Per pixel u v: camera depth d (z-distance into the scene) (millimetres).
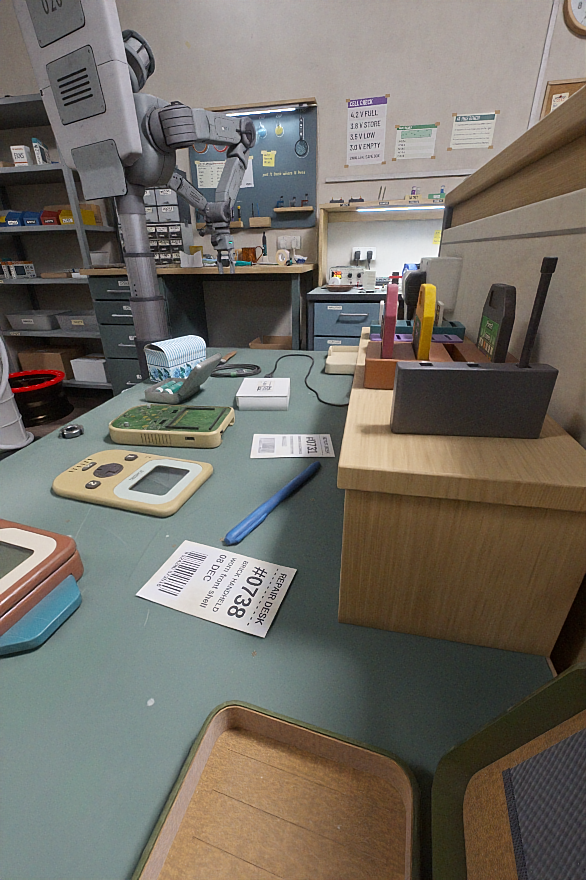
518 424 203
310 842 147
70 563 262
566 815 105
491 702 195
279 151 2238
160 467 415
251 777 165
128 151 1273
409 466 182
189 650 223
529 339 189
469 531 190
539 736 126
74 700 199
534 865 107
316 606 249
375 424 227
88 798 163
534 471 176
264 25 2026
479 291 438
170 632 234
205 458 432
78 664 217
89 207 2466
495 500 176
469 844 132
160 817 142
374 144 2147
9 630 225
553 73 1885
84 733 185
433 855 128
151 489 377
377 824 151
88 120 1292
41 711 195
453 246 603
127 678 209
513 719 127
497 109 1982
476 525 188
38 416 2442
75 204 2219
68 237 2730
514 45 1871
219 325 2782
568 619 233
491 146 2048
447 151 2096
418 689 201
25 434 2122
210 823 152
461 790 145
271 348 2359
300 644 225
